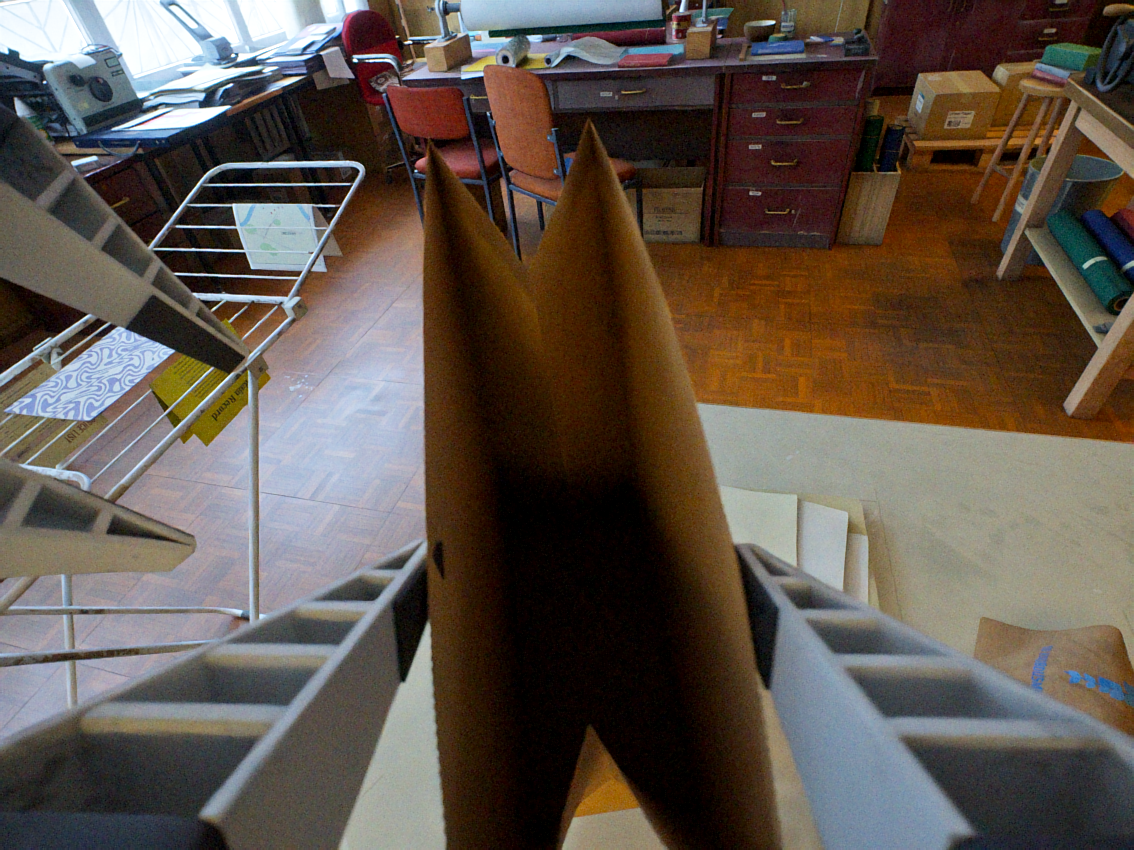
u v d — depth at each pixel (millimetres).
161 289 173
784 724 88
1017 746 61
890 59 4303
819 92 2378
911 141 3374
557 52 2649
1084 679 486
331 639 90
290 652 76
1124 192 2961
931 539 672
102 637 1568
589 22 2601
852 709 66
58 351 1158
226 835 50
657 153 3007
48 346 1143
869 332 2276
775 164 2568
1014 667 526
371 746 84
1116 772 60
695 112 2836
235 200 3609
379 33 3669
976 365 2075
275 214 1330
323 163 1379
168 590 1663
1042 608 600
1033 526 673
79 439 1136
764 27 2581
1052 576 625
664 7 2503
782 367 2163
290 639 88
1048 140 2748
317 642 90
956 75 3388
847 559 648
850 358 2167
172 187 3529
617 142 3020
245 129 4152
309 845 65
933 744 62
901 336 2238
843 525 671
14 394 1044
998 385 1988
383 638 88
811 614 88
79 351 2709
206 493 1941
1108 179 2250
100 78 2631
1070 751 61
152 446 2148
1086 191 2284
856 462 768
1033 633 567
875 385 2043
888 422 817
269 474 1981
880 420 823
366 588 102
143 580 1697
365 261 3151
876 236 2754
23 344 2805
